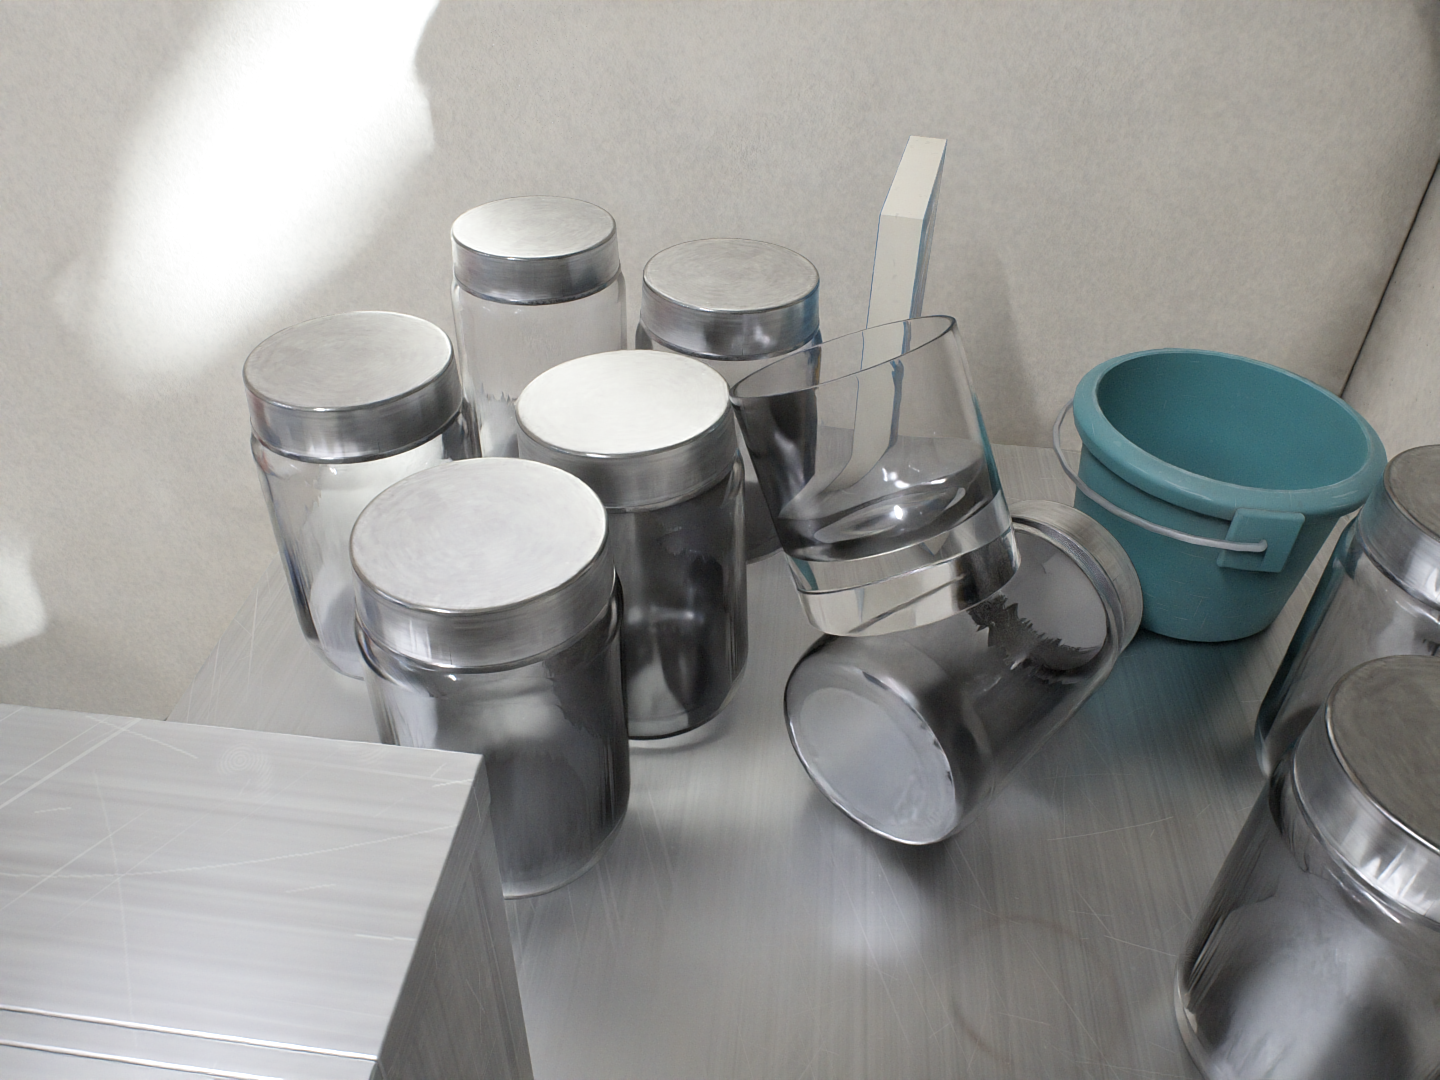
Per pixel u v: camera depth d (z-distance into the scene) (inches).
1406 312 26.42
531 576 12.70
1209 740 18.46
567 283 20.19
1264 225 26.66
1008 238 27.57
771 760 17.90
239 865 6.44
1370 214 26.21
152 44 26.75
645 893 15.86
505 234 20.55
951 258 28.05
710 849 16.49
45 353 32.75
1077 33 24.50
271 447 16.18
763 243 20.50
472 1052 7.46
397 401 15.83
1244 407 21.78
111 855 6.46
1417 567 14.15
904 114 26.00
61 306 31.67
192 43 26.65
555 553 13.04
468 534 13.29
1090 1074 13.87
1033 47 24.78
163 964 5.92
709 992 14.66
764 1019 14.38
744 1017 14.40
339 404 15.60
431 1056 6.48
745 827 16.83
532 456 15.32
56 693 42.55
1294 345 28.48
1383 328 27.45
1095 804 17.33
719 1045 14.08
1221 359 21.51
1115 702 19.12
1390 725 11.21
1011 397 30.31
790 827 16.85
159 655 40.52
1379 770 10.73
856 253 28.24
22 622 40.23
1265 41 24.16
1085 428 19.49
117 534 36.99
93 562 37.93
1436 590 14.02
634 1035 14.16
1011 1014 14.51
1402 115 24.76
